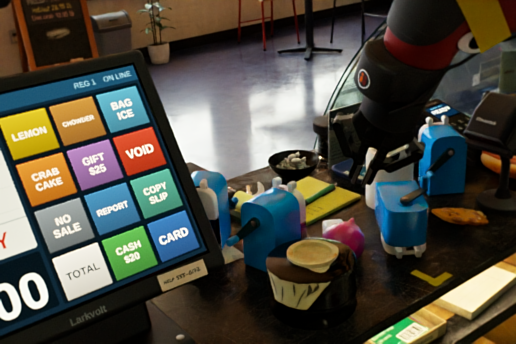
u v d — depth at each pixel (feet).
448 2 2.288
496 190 3.707
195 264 2.640
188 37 21.180
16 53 18.091
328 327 2.790
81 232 2.443
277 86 16.780
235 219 3.743
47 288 2.345
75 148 2.513
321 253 2.875
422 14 2.347
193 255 2.642
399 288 3.035
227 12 21.790
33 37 16.935
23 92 2.469
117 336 2.593
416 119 2.746
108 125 2.591
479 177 4.062
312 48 19.638
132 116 2.649
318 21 23.953
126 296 2.478
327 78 17.166
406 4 2.385
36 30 16.949
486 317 3.415
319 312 2.752
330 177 4.194
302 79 17.222
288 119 14.438
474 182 4.002
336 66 18.186
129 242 2.521
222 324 2.868
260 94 16.243
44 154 2.452
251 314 2.922
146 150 2.644
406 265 3.208
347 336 2.743
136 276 2.510
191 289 3.131
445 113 4.443
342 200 3.835
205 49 20.998
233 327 2.844
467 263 3.191
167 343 2.614
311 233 3.552
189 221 2.661
